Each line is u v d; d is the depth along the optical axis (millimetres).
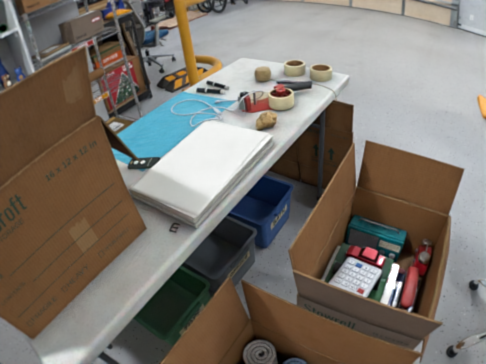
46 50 1601
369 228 969
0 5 1215
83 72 437
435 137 2240
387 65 3394
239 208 1763
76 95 453
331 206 776
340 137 1536
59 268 536
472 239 1492
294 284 1418
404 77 3122
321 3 6627
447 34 4784
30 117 385
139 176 901
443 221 855
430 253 865
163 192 786
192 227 738
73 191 530
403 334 585
